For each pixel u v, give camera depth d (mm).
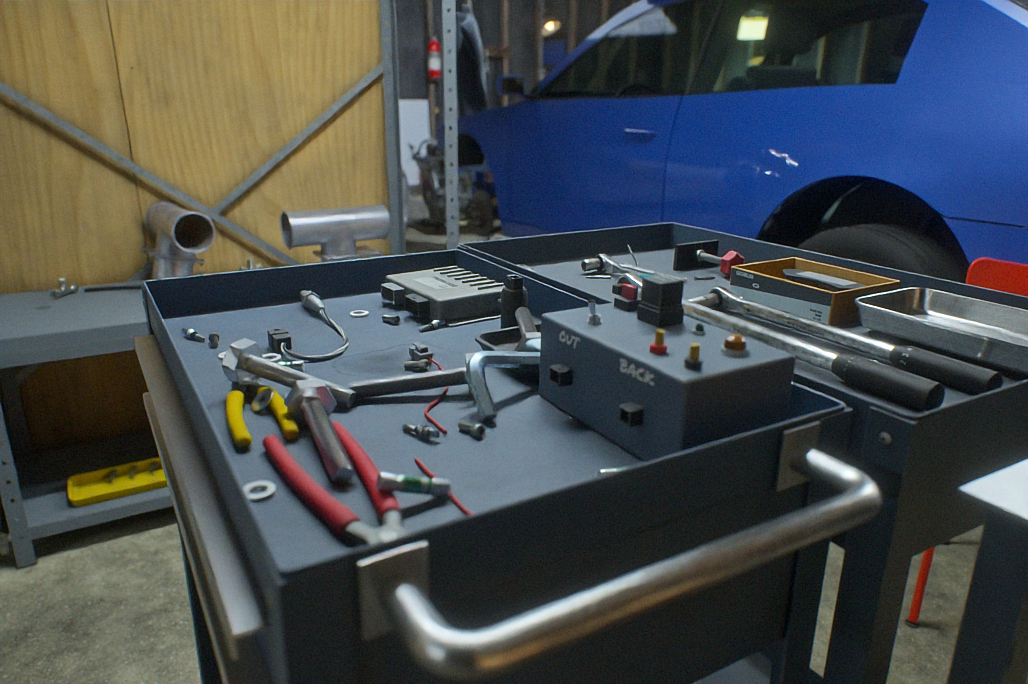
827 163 2269
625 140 3071
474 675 357
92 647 1596
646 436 591
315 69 2330
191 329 887
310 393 647
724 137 2620
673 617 562
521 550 458
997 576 550
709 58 2806
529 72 7641
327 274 1066
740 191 2571
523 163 3769
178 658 1565
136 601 1736
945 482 631
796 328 914
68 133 2058
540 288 964
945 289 992
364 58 2395
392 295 1029
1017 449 681
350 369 795
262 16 2214
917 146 2050
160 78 2129
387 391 712
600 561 503
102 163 2117
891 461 589
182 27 2120
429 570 426
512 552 454
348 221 2166
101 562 1878
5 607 1718
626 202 3113
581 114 3337
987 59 1952
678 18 8091
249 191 2334
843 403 593
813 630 660
